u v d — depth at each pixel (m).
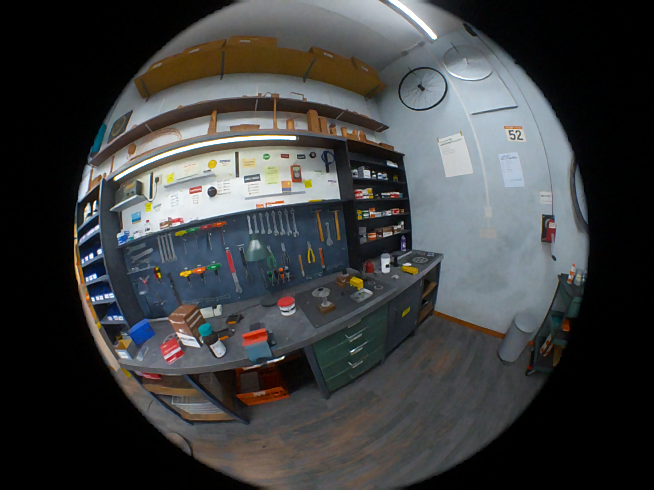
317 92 1.087
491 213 0.797
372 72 1.035
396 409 0.555
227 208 0.874
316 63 0.788
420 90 0.934
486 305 0.895
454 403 0.387
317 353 0.644
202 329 0.402
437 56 0.475
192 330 0.440
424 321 1.436
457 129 0.842
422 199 1.449
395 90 1.180
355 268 1.349
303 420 0.551
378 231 1.472
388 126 1.395
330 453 0.265
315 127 0.993
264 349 0.416
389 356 1.105
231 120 0.772
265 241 1.019
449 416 0.303
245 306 0.883
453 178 1.073
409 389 0.696
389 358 1.081
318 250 1.241
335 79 1.061
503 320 0.685
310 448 0.305
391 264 1.238
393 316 0.967
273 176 1.013
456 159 0.980
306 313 0.784
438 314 1.430
